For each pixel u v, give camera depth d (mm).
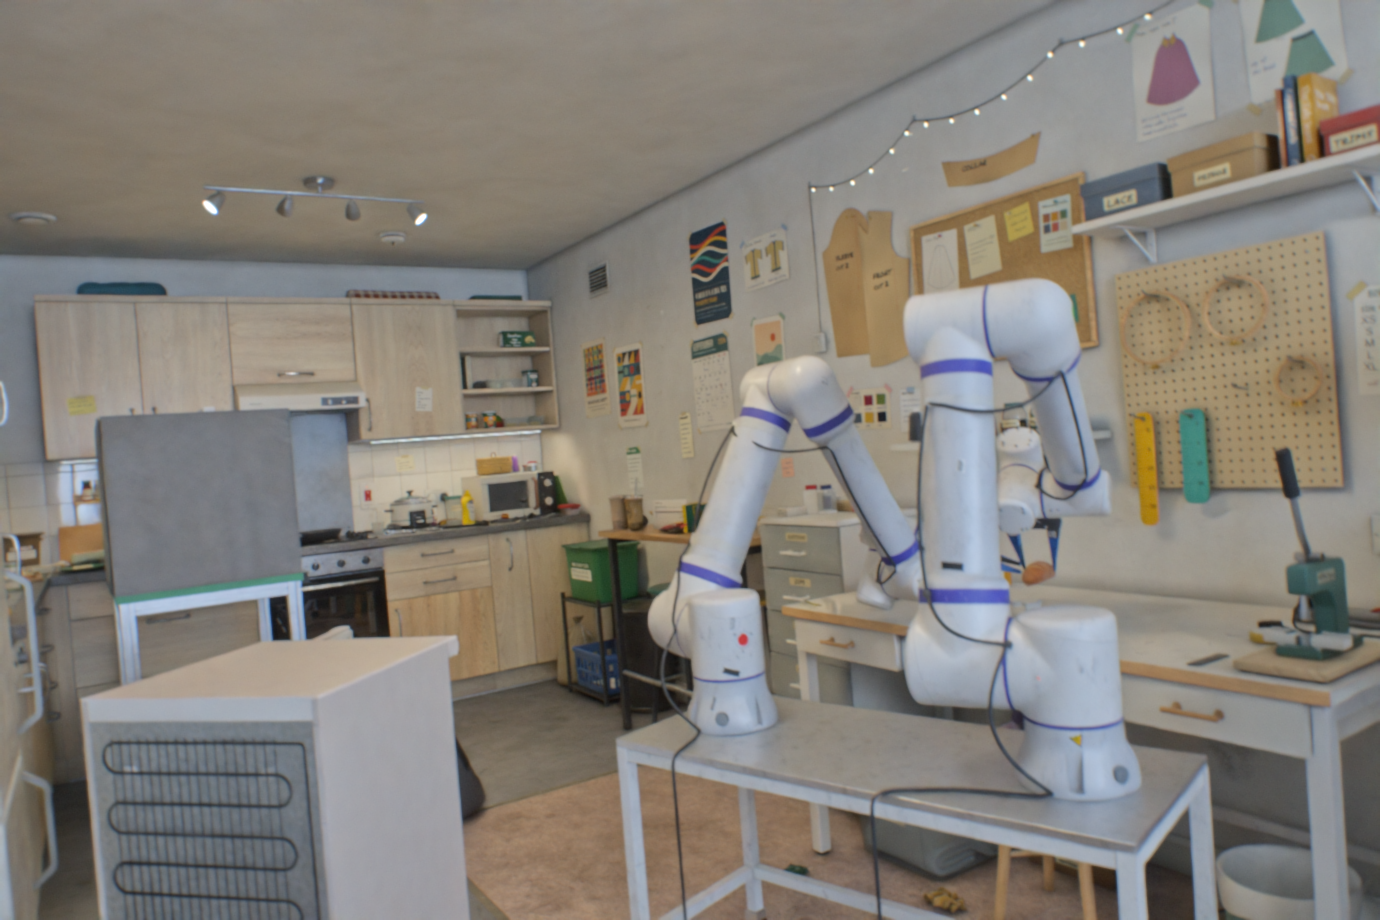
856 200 3391
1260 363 2243
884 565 2409
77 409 4298
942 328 1708
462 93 2980
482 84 2922
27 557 4277
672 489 4598
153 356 4473
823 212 3543
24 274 4479
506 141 3468
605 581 4720
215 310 4626
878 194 3298
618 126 3406
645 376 4738
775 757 1829
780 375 2220
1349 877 1848
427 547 4899
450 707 2156
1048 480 2082
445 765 2113
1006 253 2848
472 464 5639
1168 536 2495
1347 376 2109
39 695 2137
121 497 3231
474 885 2783
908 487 3279
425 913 1981
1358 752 2141
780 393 2220
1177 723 1815
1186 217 2347
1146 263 2492
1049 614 1585
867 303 3375
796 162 3652
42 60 2493
